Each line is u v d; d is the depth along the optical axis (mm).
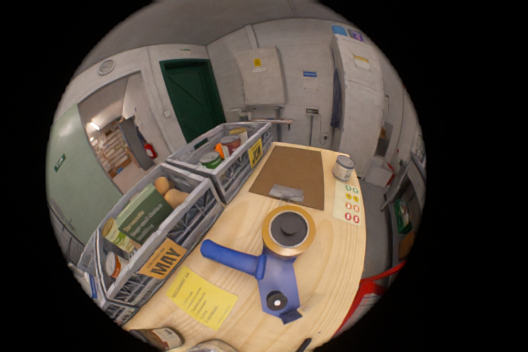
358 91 497
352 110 692
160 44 671
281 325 62
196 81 1729
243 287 150
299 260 166
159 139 1712
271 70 1117
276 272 159
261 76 1252
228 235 251
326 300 71
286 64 1074
